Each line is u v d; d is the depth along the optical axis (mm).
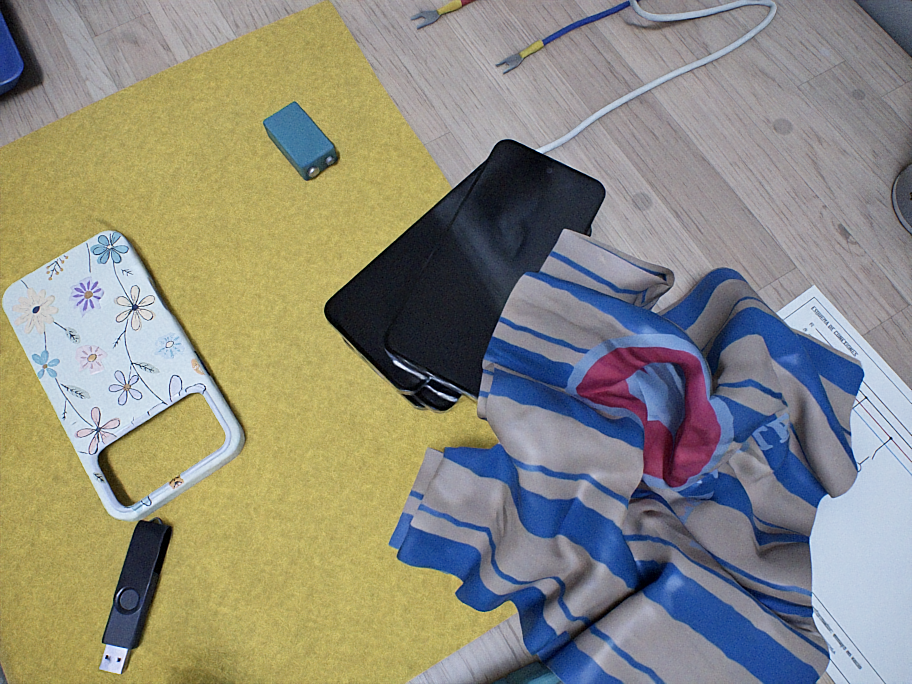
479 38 480
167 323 397
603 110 455
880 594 359
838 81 466
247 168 444
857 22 483
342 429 388
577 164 446
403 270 388
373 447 385
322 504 375
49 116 462
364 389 396
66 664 346
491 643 354
